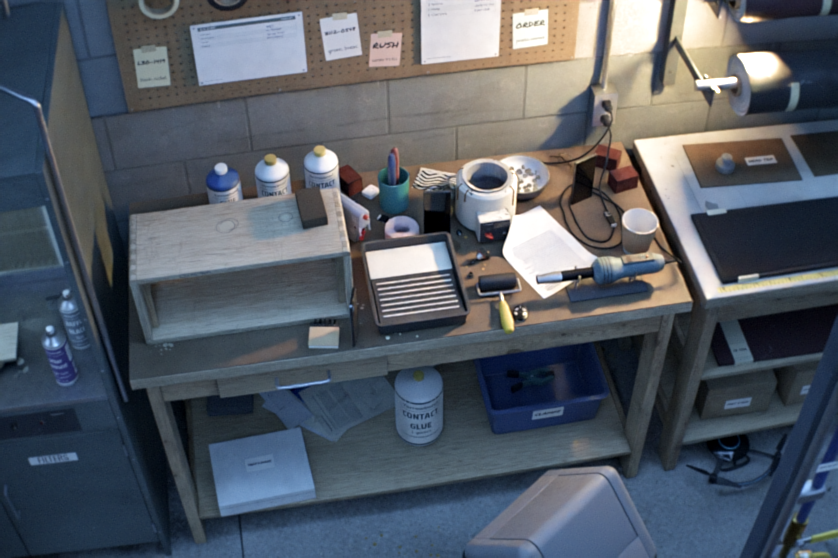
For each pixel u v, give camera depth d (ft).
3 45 8.911
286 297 10.164
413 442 12.026
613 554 9.115
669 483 12.347
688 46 11.010
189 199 11.122
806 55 10.048
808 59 10.013
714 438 12.162
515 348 10.398
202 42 9.890
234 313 10.038
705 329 10.700
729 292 10.263
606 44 10.755
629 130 11.691
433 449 12.056
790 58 10.011
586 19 10.573
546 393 12.533
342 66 10.393
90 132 10.185
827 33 11.164
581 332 10.405
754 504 12.133
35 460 10.188
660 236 10.750
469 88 10.938
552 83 11.069
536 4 10.264
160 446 12.255
